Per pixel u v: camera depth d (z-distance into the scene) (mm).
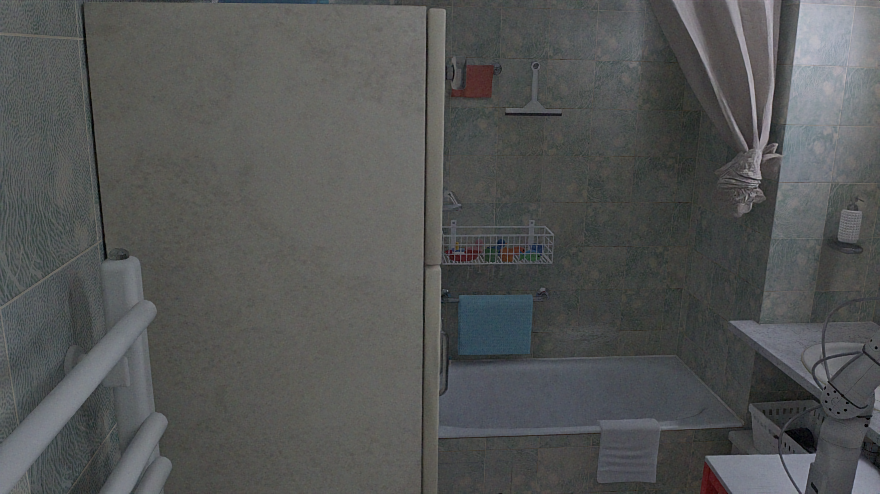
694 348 3202
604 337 3347
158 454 698
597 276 3265
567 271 3247
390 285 780
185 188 735
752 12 2392
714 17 2365
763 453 2555
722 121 2471
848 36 2398
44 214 609
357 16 706
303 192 746
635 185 3170
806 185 2523
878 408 1978
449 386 3250
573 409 3340
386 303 785
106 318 640
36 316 593
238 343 783
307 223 755
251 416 806
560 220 3182
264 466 824
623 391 3322
